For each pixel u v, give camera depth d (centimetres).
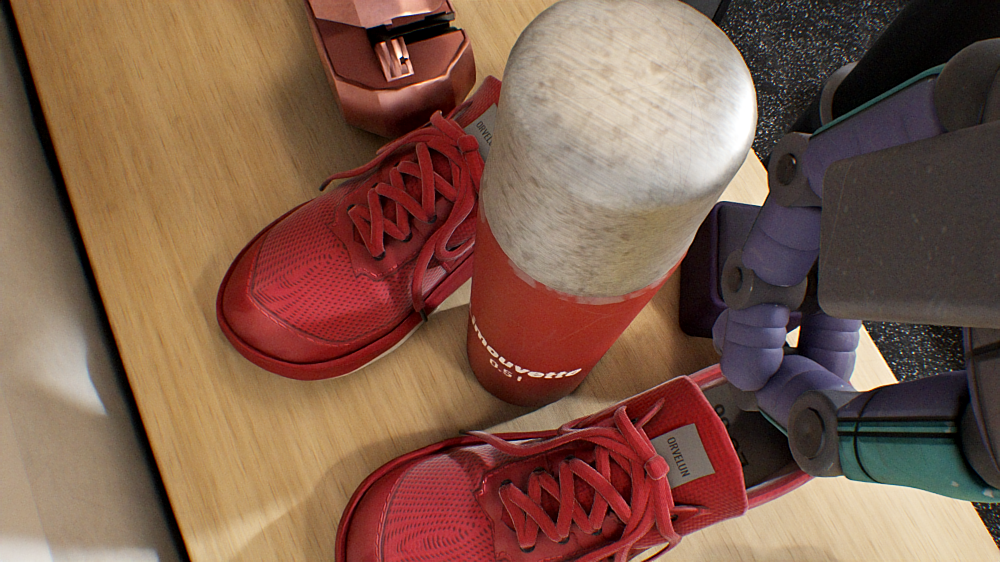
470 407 39.6
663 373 41.2
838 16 179.4
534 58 17.1
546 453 33.6
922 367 150.8
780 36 175.6
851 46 176.6
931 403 9.0
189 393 38.5
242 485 37.3
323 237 36.8
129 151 42.7
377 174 37.2
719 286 36.7
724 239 37.4
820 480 40.0
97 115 43.3
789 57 173.7
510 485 32.8
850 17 179.6
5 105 42.4
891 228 5.7
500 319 27.0
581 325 24.1
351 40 39.8
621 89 16.9
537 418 39.7
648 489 30.7
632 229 17.4
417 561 32.2
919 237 5.4
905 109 8.9
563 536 31.9
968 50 8.2
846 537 39.1
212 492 37.0
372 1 34.6
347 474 37.9
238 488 37.2
